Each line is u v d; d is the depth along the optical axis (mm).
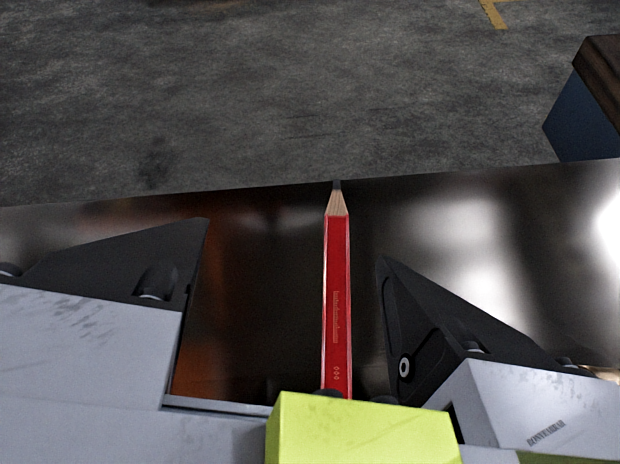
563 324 220
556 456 83
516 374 96
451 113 1262
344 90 1335
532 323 221
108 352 71
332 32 1516
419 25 1525
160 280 99
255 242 254
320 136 1224
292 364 212
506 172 278
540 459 83
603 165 279
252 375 210
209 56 1457
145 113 1302
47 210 272
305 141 1214
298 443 58
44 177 1166
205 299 234
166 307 85
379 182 277
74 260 93
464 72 1368
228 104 1314
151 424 64
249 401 203
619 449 88
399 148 1188
